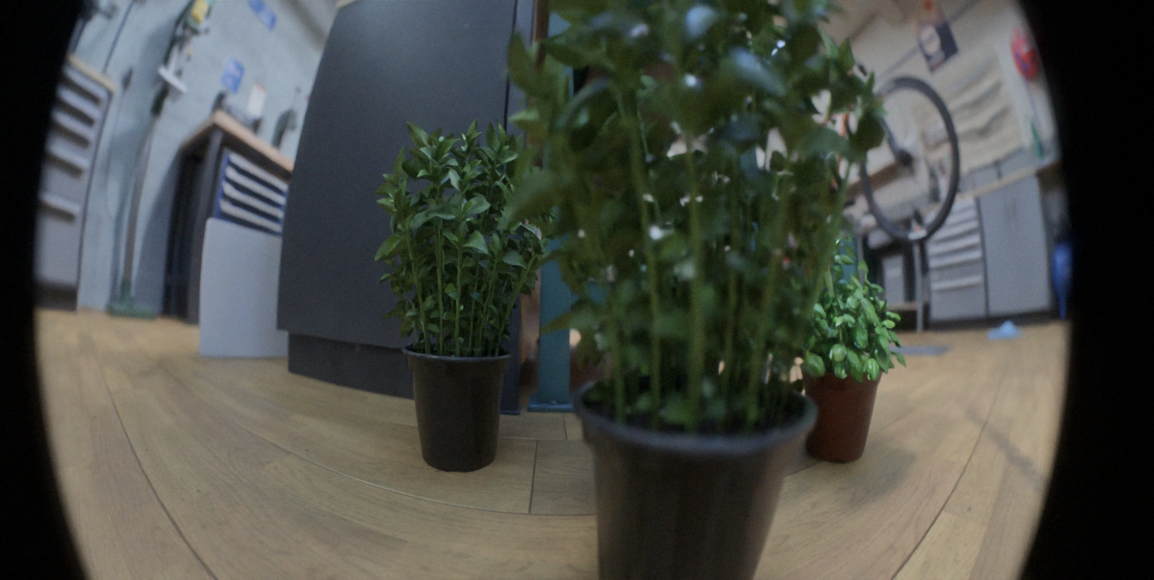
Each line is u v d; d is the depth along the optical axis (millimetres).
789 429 83
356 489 215
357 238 543
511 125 551
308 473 209
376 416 412
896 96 1439
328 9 1963
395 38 579
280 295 532
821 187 121
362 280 538
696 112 80
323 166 555
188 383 243
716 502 91
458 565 161
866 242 2080
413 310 289
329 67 576
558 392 557
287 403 357
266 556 98
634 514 109
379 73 572
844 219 92
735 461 85
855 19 1637
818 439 243
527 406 536
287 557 108
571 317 174
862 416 199
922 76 987
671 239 99
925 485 95
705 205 99
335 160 556
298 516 149
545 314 567
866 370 175
